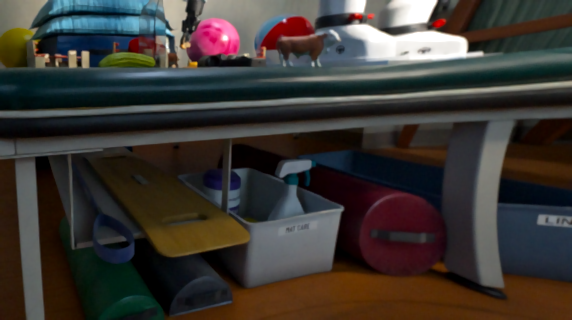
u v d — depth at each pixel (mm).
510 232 891
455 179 805
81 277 737
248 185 1116
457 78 677
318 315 668
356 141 2088
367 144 2067
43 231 1042
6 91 451
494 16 1878
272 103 573
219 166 1341
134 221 712
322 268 794
